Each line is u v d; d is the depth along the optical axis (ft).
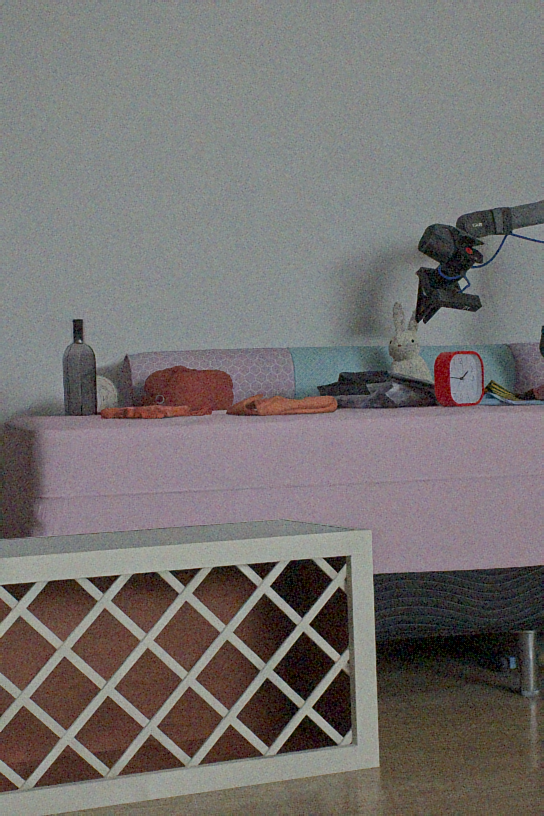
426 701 10.619
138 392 12.635
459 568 10.454
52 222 13.144
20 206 13.092
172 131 13.332
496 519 10.490
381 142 13.686
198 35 13.368
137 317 13.288
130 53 13.258
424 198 13.765
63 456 9.939
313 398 10.594
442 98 13.789
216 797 8.345
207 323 13.403
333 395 11.717
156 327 13.319
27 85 13.095
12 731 9.029
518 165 13.929
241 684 9.598
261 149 13.481
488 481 10.477
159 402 11.833
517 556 10.531
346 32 13.617
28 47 13.094
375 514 10.326
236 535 8.821
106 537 8.965
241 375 12.800
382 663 12.083
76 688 9.181
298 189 13.547
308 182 13.563
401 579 10.394
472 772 8.685
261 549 8.595
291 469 10.214
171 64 13.326
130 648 9.314
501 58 13.890
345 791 8.377
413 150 13.742
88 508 9.960
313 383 12.944
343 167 13.622
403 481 10.359
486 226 12.308
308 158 13.561
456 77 13.812
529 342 13.962
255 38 13.463
